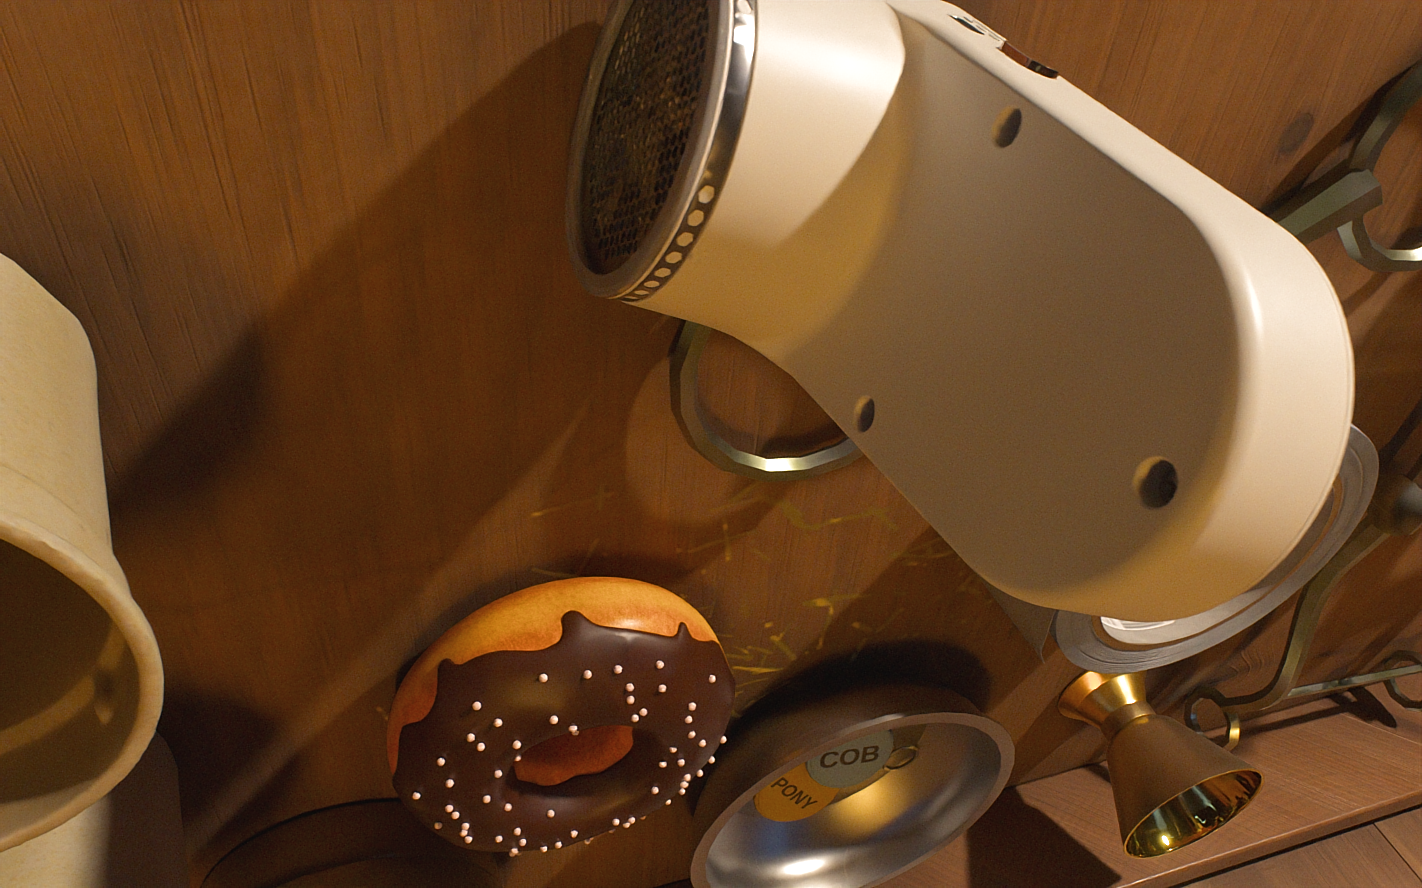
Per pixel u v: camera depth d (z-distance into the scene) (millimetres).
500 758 288
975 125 158
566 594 292
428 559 289
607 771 327
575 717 284
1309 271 123
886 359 170
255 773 325
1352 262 330
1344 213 291
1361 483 329
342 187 214
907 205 171
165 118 195
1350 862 520
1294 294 119
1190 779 403
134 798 272
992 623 404
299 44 194
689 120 170
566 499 291
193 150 200
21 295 195
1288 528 121
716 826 366
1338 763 528
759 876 433
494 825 308
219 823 336
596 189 214
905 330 167
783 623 361
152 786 281
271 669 298
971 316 153
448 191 221
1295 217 292
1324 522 340
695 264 174
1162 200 126
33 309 195
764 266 176
